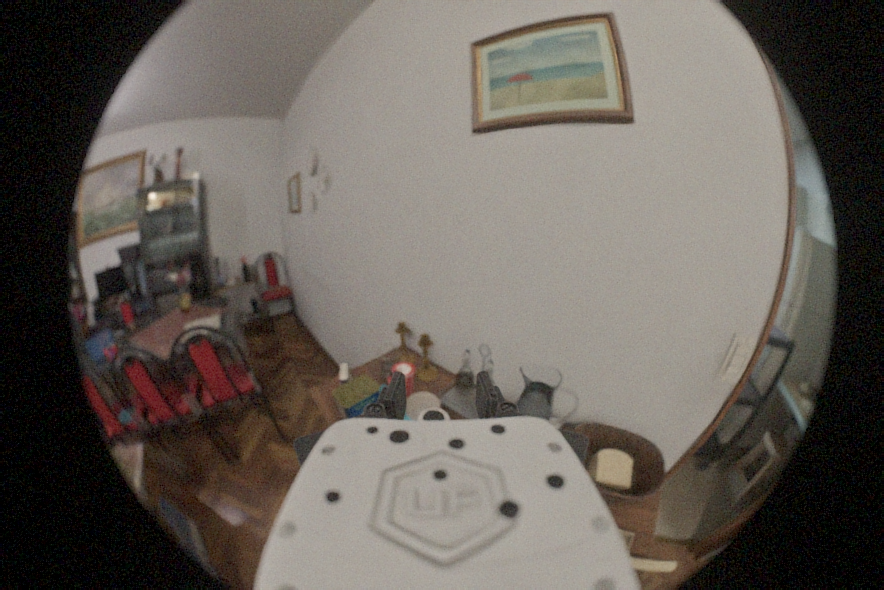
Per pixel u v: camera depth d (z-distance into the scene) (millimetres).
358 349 1357
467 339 717
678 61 176
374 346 1180
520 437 70
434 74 565
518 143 475
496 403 117
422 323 849
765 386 430
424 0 481
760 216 161
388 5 592
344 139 986
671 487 577
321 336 1972
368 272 1038
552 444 66
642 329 380
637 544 139
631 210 357
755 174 149
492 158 529
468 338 713
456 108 553
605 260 414
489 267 609
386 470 54
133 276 787
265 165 2091
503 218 551
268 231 2354
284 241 2428
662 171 294
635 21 186
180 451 520
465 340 723
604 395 453
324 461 53
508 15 357
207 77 693
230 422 975
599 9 220
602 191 387
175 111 786
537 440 68
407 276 846
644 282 366
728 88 121
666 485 608
